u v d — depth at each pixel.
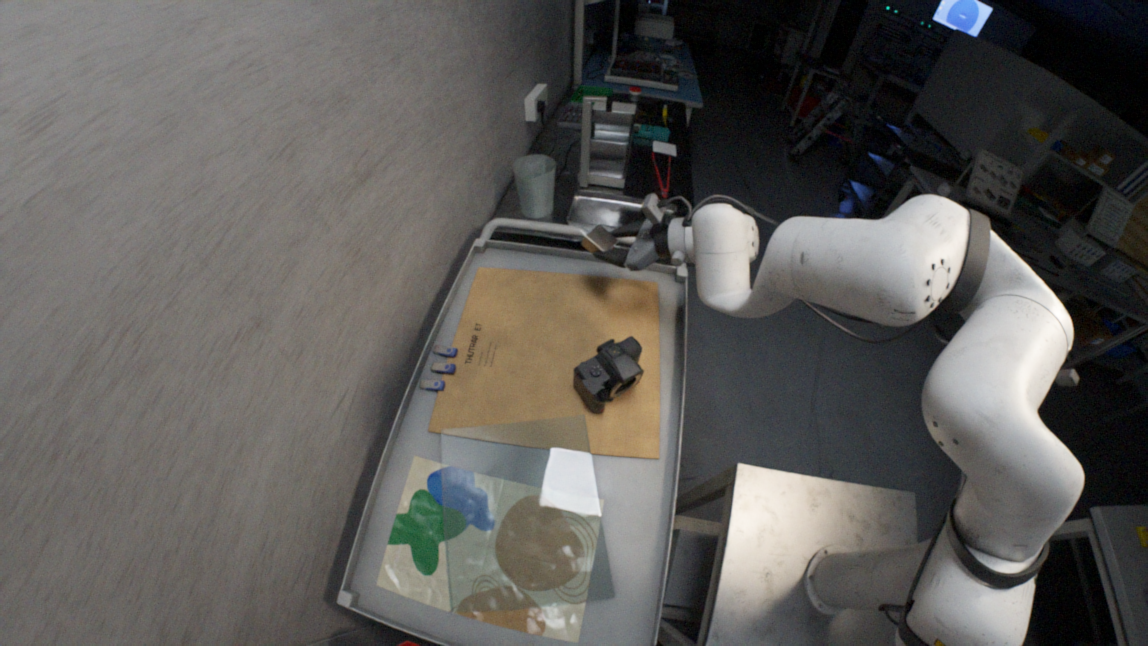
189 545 0.235
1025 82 1.436
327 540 0.476
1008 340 0.159
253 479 0.333
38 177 0.101
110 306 0.165
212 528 0.267
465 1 0.565
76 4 0.088
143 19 0.129
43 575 0.106
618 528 0.540
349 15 0.326
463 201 0.844
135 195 0.169
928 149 1.763
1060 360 0.147
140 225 0.179
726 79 4.139
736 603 0.472
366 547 0.494
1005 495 0.144
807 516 0.545
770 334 1.820
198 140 0.210
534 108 1.107
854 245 0.235
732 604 0.471
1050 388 1.642
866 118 3.719
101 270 0.155
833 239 0.256
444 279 0.833
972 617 0.156
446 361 0.693
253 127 0.264
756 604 0.469
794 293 0.322
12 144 0.083
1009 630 0.136
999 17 2.328
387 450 0.572
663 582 0.474
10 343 0.099
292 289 0.380
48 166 0.105
